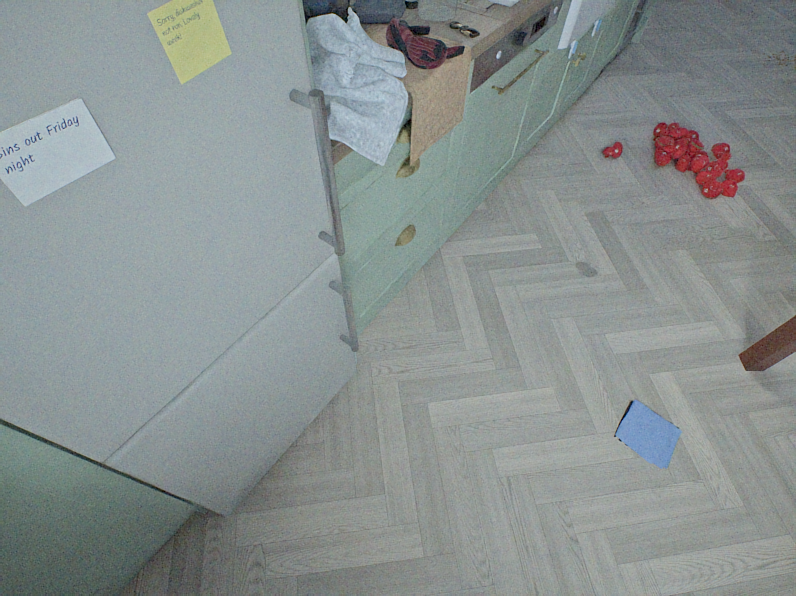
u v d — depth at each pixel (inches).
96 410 24.45
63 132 16.02
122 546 38.17
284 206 28.77
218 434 36.98
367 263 48.83
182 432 32.48
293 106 24.88
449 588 45.28
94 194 18.25
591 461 52.68
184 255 23.97
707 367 59.82
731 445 53.52
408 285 68.75
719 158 85.56
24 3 13.37
